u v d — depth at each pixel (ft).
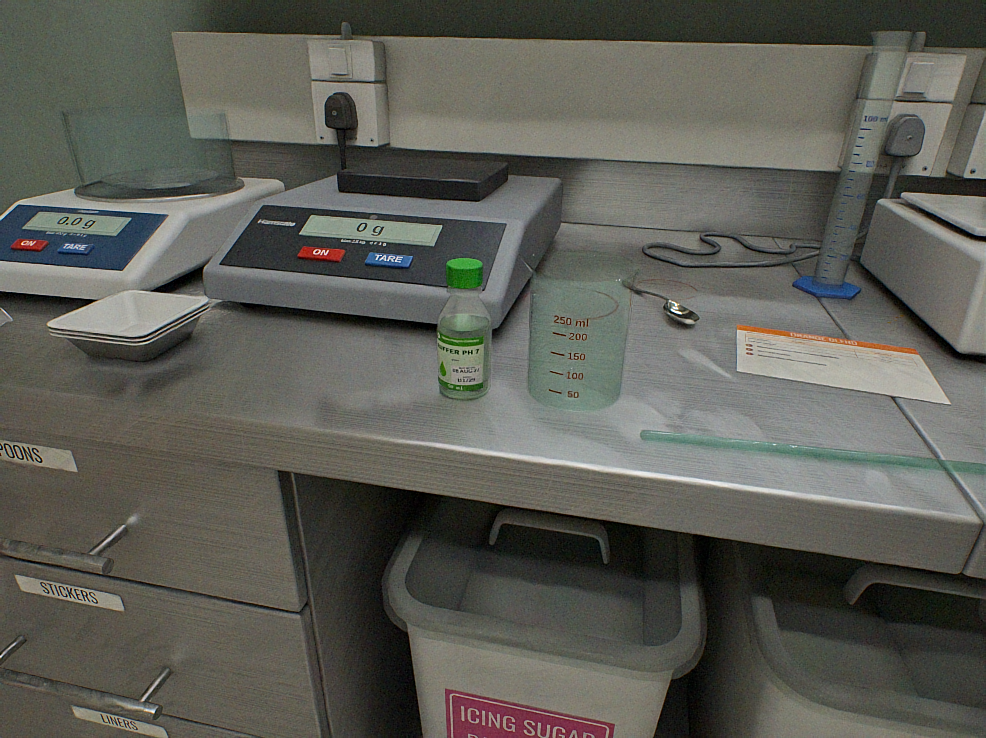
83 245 1.889
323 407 1.381
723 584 2.681
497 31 2.872
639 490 1.201
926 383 1.557
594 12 2.759
